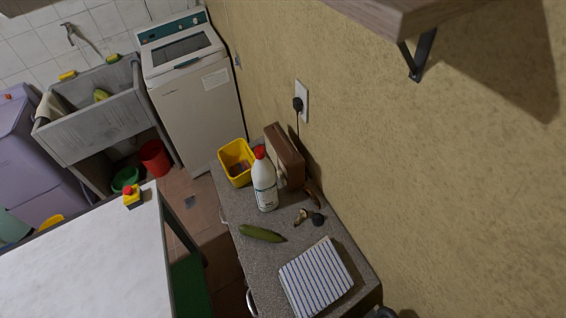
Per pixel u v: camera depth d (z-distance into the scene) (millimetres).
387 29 168
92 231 958
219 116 1895
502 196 305
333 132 692
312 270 721
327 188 876
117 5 1705
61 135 1480
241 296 1535
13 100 1584
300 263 738
